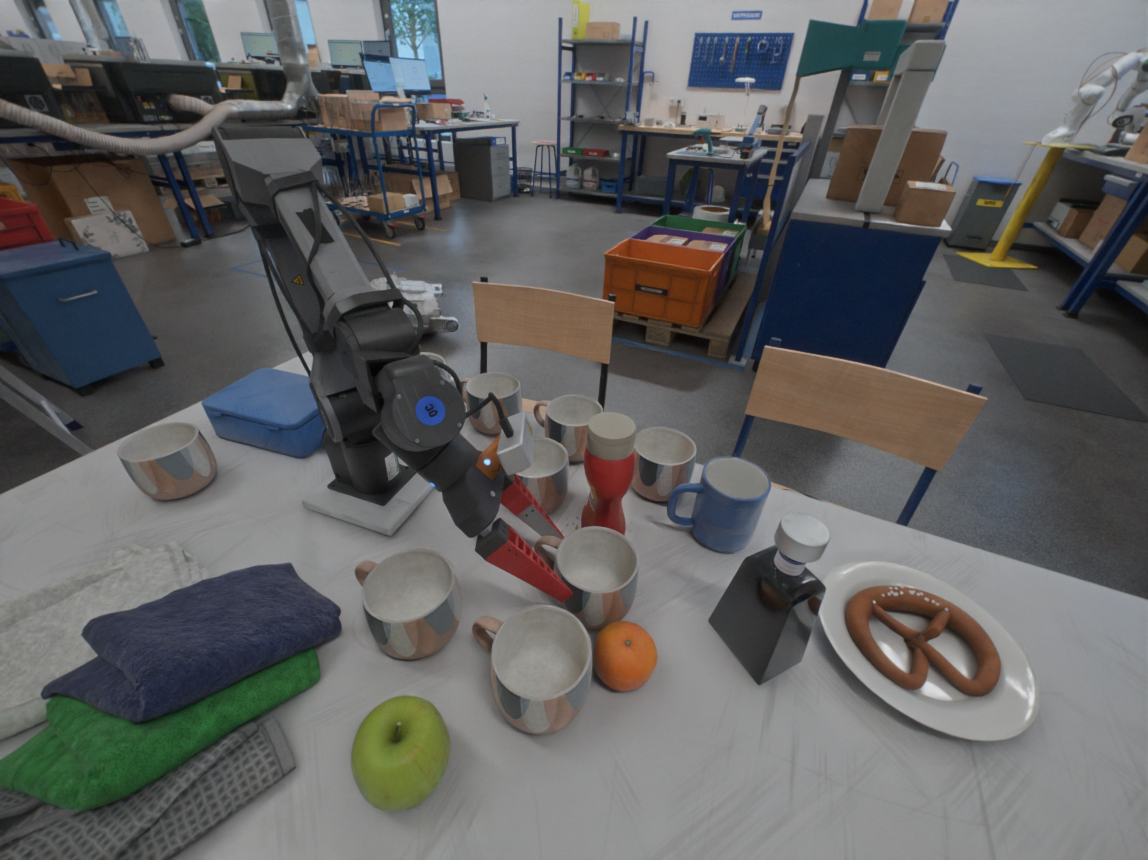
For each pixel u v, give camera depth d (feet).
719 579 1.901
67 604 1.595
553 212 18.492
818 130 9.315
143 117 12.472
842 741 1.440
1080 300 10.866
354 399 1.898
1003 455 6.696
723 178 18.633
